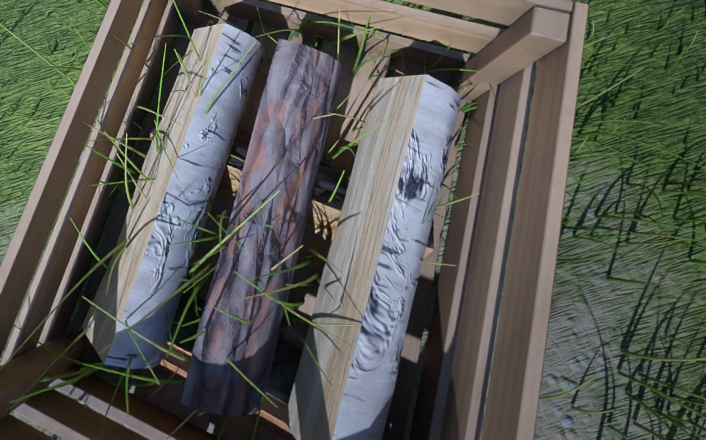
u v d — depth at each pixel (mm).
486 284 411
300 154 478
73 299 562
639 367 480
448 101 460
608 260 513
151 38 537
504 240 415
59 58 661
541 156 381
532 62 437
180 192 477
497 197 437
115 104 523
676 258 504
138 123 616
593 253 517
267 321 449
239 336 436
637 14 588
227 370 428
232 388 427
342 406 392
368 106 596
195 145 487
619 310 498
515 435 315
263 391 454
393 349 418
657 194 525
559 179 357
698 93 550
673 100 552
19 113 650
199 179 488
